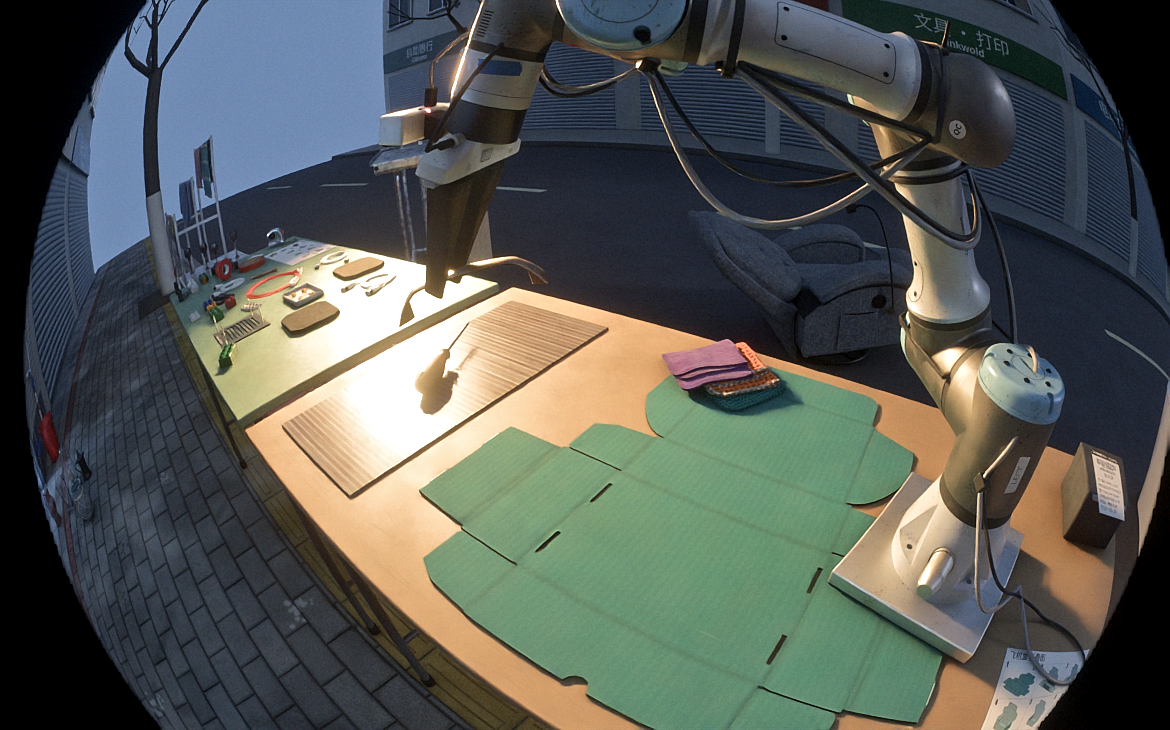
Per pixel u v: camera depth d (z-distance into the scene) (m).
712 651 0.354
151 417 1.900
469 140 0.360
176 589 1.032
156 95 2.821
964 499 0.311
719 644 0.359
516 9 0.297
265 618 1.053
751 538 0.459
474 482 0.546
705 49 0.223
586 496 0.525
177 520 1.312
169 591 1.009
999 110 0.189
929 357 0.388
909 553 0.364
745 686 0.319
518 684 0.336
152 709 0.459
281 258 1.430
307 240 1.594
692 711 0.305
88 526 1.068
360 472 0.556
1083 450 0.370
